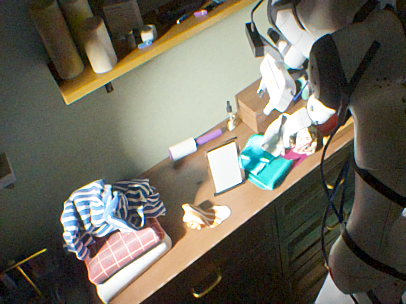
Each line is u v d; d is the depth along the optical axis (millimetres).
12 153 1231
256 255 1510
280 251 1606
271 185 1382
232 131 1611
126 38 1132
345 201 1751
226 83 1615
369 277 774
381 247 748
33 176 1307
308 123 1316
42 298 1193
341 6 700
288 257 1685
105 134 1394
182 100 1523
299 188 1474
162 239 1271
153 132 1512
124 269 1229
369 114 646
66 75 1095
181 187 1464
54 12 1004
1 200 1280
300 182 1432
